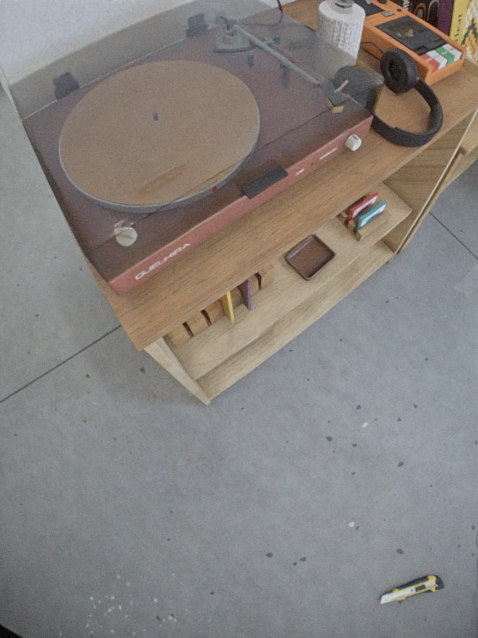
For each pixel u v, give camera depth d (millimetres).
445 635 706
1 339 1191
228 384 1061
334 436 1046
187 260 495
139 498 933
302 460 1008
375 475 969
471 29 853
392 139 596
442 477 944
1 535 830
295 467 997
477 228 1440
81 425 1050
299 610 754
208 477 980
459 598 749
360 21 595
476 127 917
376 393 1114
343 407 1095
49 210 1499
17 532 839
